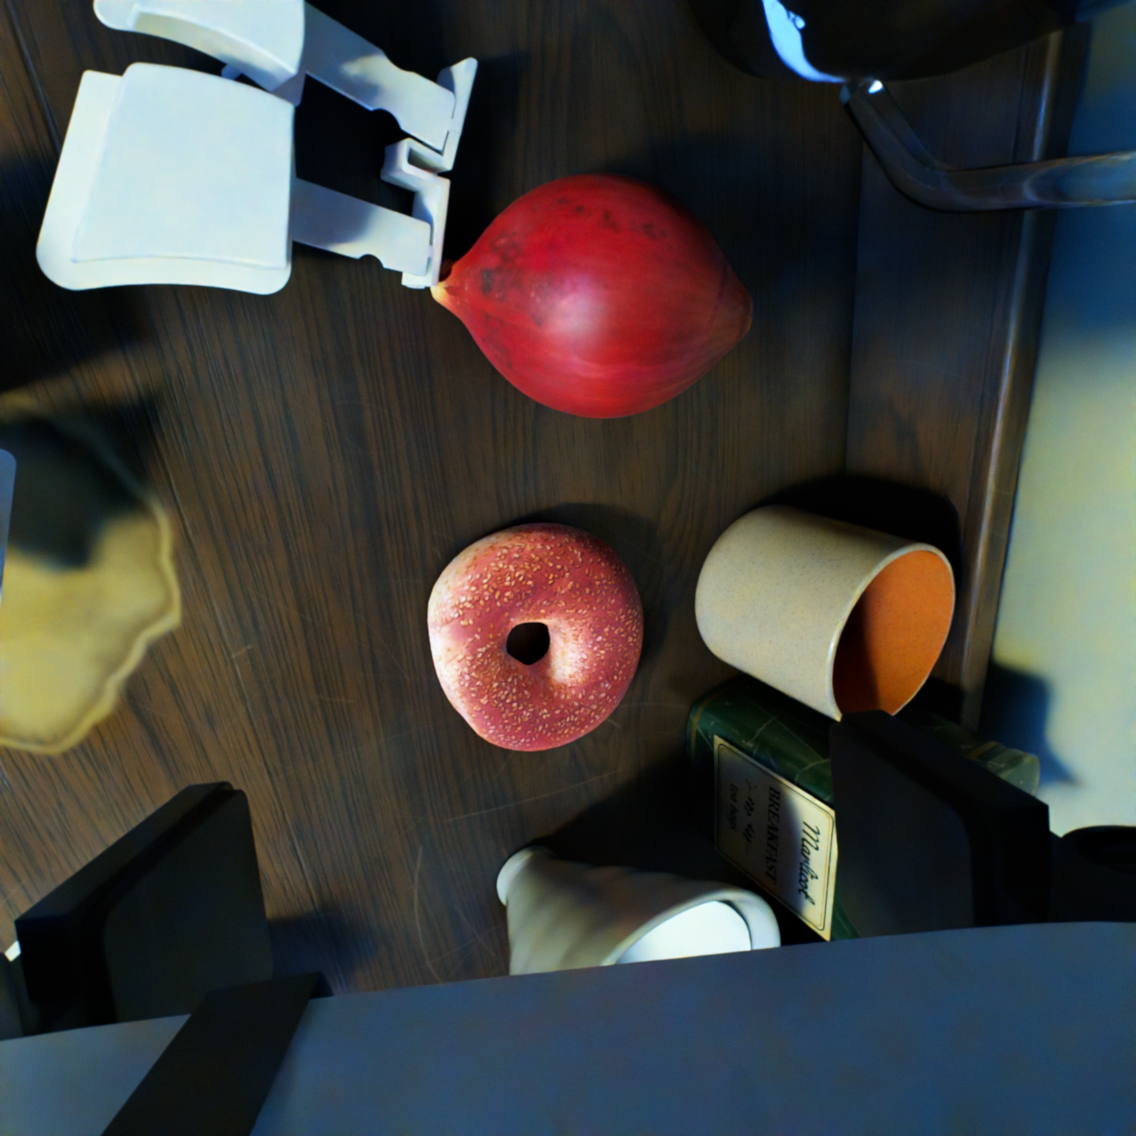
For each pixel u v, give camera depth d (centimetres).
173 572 23.1
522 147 24.8
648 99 26.6
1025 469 35.5
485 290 22.0
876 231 33.3
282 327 22.6
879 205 32.8
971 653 36.4
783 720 35.5
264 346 22.5
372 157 22.5
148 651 23.4
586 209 20.7
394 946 32.5
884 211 32.7
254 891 11.1
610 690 30.7
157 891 8.6
